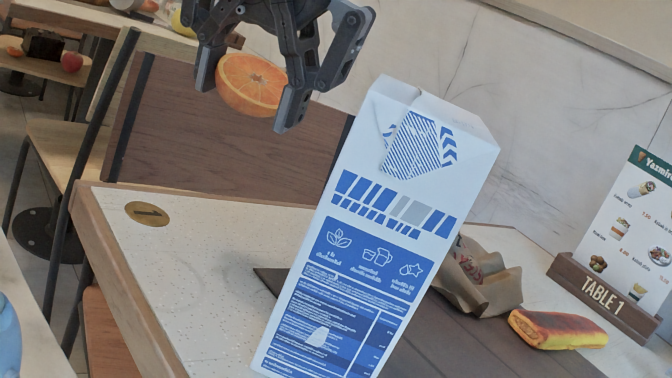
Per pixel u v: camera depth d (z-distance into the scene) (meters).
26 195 1.702
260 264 0.424
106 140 1.275
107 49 1.374
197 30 0.376
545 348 0.485
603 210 0.698
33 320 0.360
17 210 1.598
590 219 0.822
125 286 0.322
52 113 2.429
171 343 0.295
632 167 0.672
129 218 0.397
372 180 0.259
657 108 0.750
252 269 0.411
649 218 0.651
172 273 0.358
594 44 0.827
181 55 0.898
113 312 0.331
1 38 1.652
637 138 0.773
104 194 0.412
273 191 0.894
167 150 0.778
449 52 1.055
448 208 0.257
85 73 1.692
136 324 0.304
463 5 1.037
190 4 0.363
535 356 0.469
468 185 0.253
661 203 0.640
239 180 0.862
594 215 0.818
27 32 1.623
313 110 0.877
